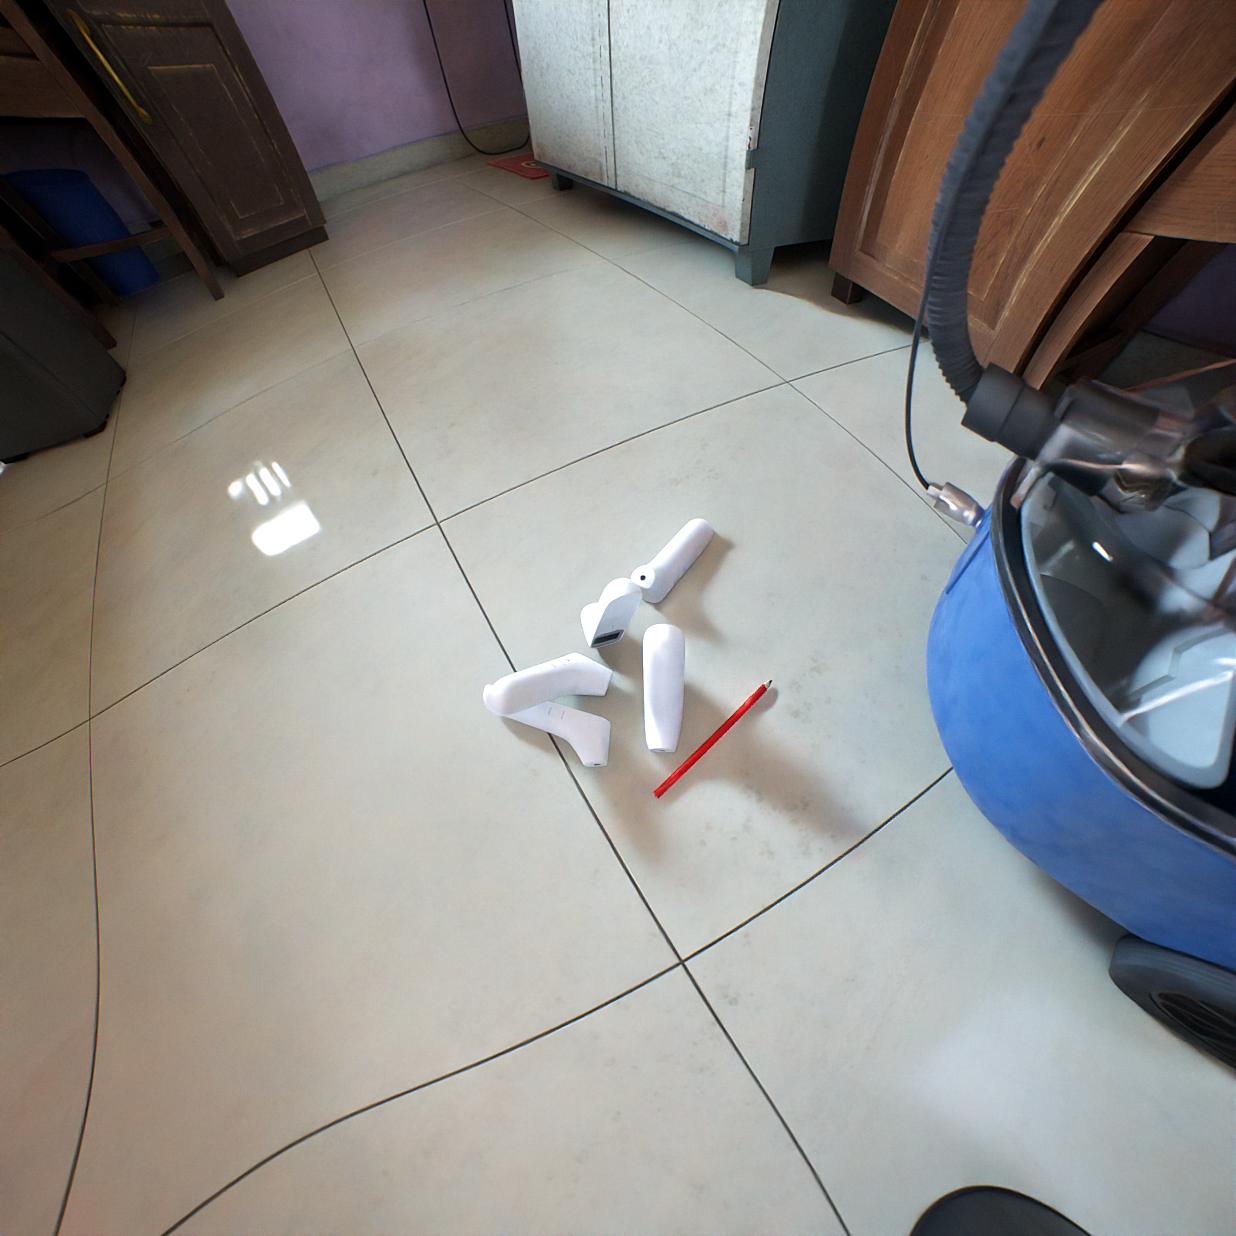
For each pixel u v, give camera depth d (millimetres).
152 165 1203
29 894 498
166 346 1159
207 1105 395
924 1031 398
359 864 513
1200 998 319
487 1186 361
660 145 888
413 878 505
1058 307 611
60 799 555
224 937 474
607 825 522
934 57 584
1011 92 213
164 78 993
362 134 1579
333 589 682
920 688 566
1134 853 288
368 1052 421
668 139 860
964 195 245
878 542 664
